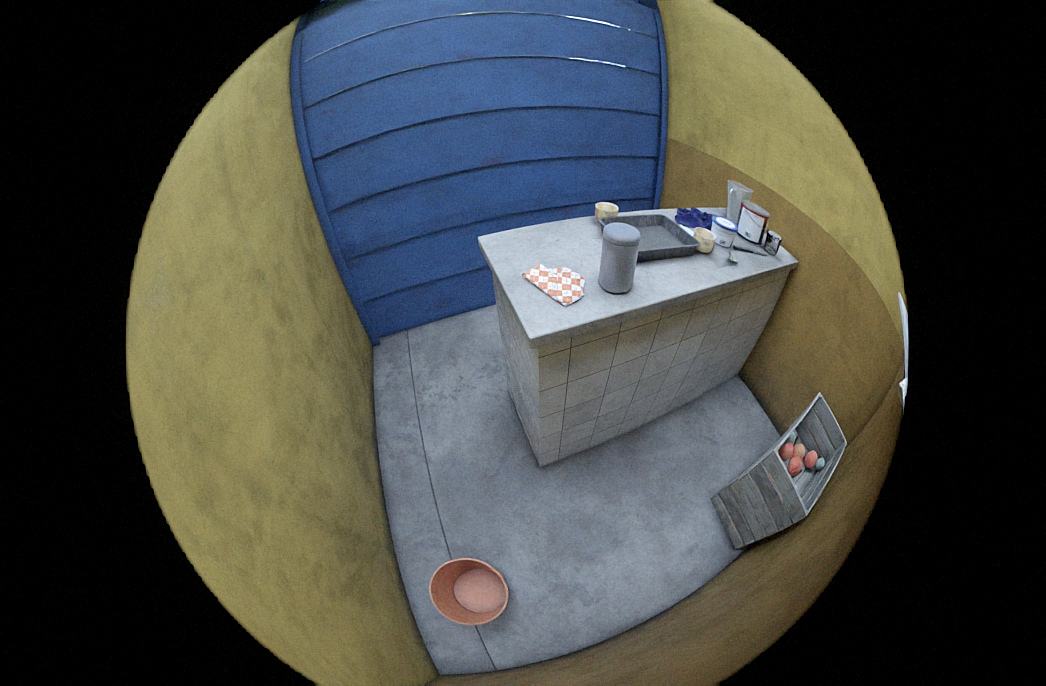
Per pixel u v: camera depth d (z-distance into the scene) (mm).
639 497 1194
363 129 1056
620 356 925
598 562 1016
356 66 775
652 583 902
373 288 1712
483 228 1700
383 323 1916
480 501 1247
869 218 326
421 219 1528
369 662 365
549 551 1074
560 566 1022
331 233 1333
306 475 693
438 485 1302
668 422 1433
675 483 1210
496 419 1532
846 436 689
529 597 933
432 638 777
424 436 1481
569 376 904
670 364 1091
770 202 984
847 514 229
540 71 1091
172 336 254
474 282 1947
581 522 1151
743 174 1076
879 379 446
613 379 1006
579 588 943
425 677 518
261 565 302
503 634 809
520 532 1141
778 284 1037
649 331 888
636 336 882
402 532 1138
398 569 998
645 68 1117
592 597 906
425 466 1369
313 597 403
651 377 1103
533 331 706
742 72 618
